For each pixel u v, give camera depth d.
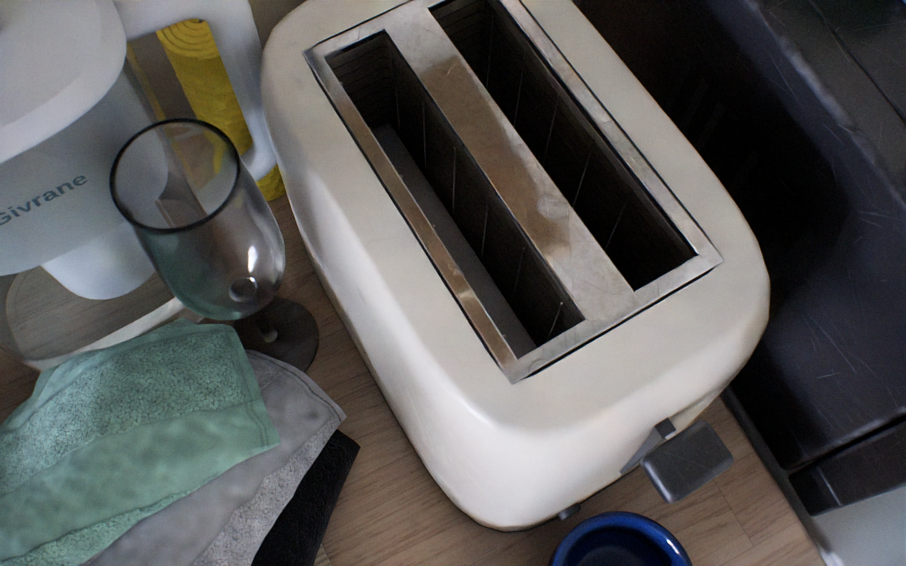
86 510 0.394
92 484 0.400
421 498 0.488
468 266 0.419
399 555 0.476
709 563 0.473
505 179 0.359
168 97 0.631
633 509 0.485
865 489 0.445
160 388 0.434
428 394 0.342
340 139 0.369
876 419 0.412
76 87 0.315
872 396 0.408
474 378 0.323
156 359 0.446
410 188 0.438
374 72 0.418
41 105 0.310
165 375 0.440
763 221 0.440
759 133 0.412
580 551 0.462
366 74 0.416
